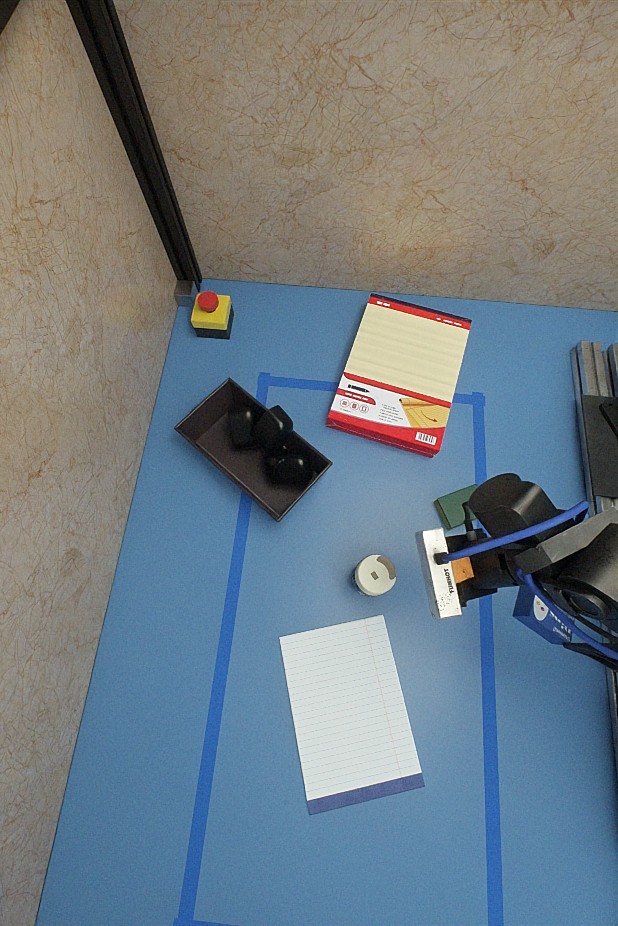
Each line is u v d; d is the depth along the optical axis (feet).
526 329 2.947
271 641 2.302
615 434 2.524
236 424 2.491
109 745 2.142
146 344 2.556
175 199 2.463
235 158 2.227
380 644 2.280
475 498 1.445
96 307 1.990
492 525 1.372
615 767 2.115
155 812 2.052
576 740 2.154
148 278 2.501
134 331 2.389
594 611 1.195
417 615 2.346
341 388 2.636
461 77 1.801
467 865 1.988
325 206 2.445
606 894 1.951
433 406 2.598
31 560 1.693
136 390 2.480
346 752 2.119
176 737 2.155
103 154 1.926
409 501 2.553
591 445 2.507
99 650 2.285
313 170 2.250
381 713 2.175
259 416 2.610
